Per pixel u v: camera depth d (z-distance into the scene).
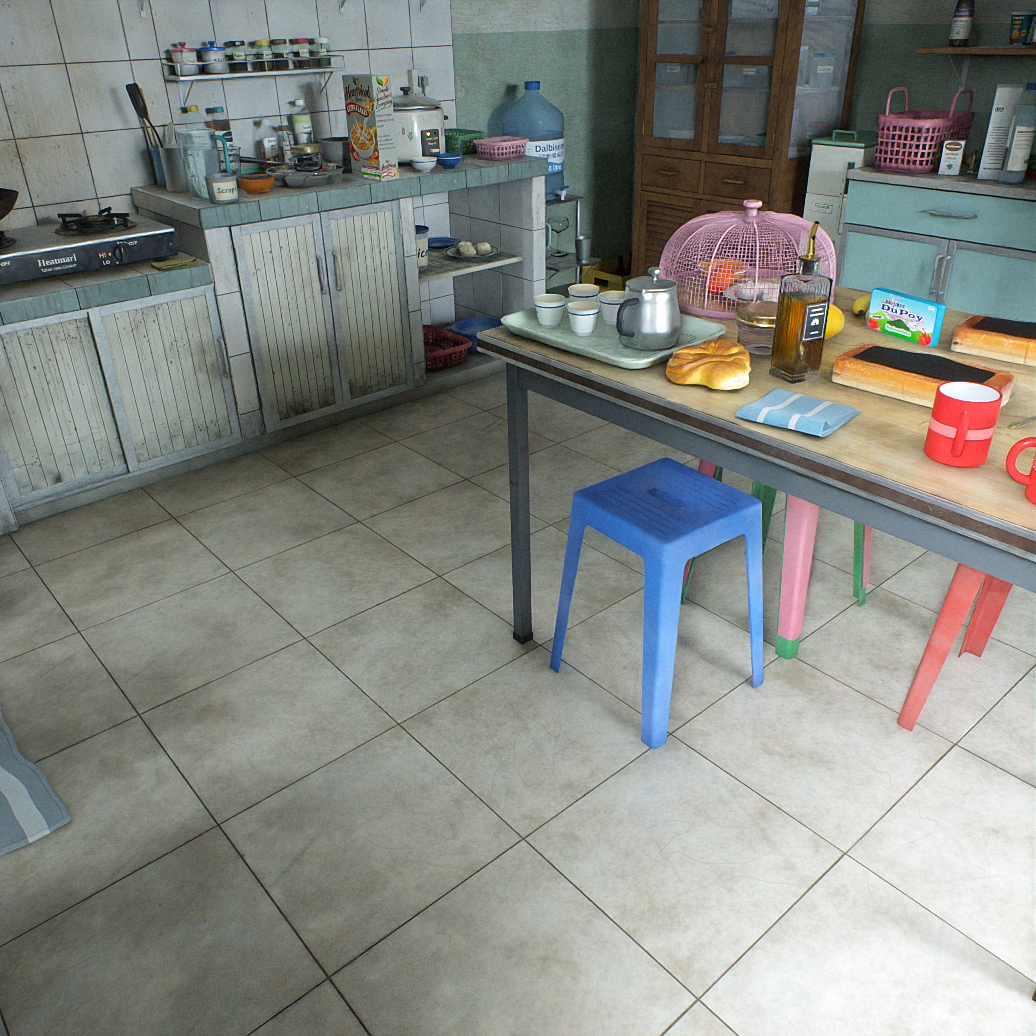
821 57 3.301
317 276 2.971
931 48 3.074
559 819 1.643
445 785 1.722
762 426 1.337
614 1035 1.293
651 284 1.600
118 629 2.190
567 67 4.027
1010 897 1.479
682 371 1.485
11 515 2.602
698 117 3.558
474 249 3.564
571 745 1.809
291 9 3.145
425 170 3.137
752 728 1.840
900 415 1.362
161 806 1.691
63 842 1.622
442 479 2.865
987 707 1.880
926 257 3.045
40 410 2.577
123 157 2.962
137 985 1.376
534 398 3.454
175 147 2.925
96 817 1.671
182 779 1.751
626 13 4.138
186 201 2.744
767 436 1.307
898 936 1.421
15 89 2.701
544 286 3.652
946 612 1.696
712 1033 1.293
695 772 1.737
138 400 2.732
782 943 1.415
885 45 3.391
